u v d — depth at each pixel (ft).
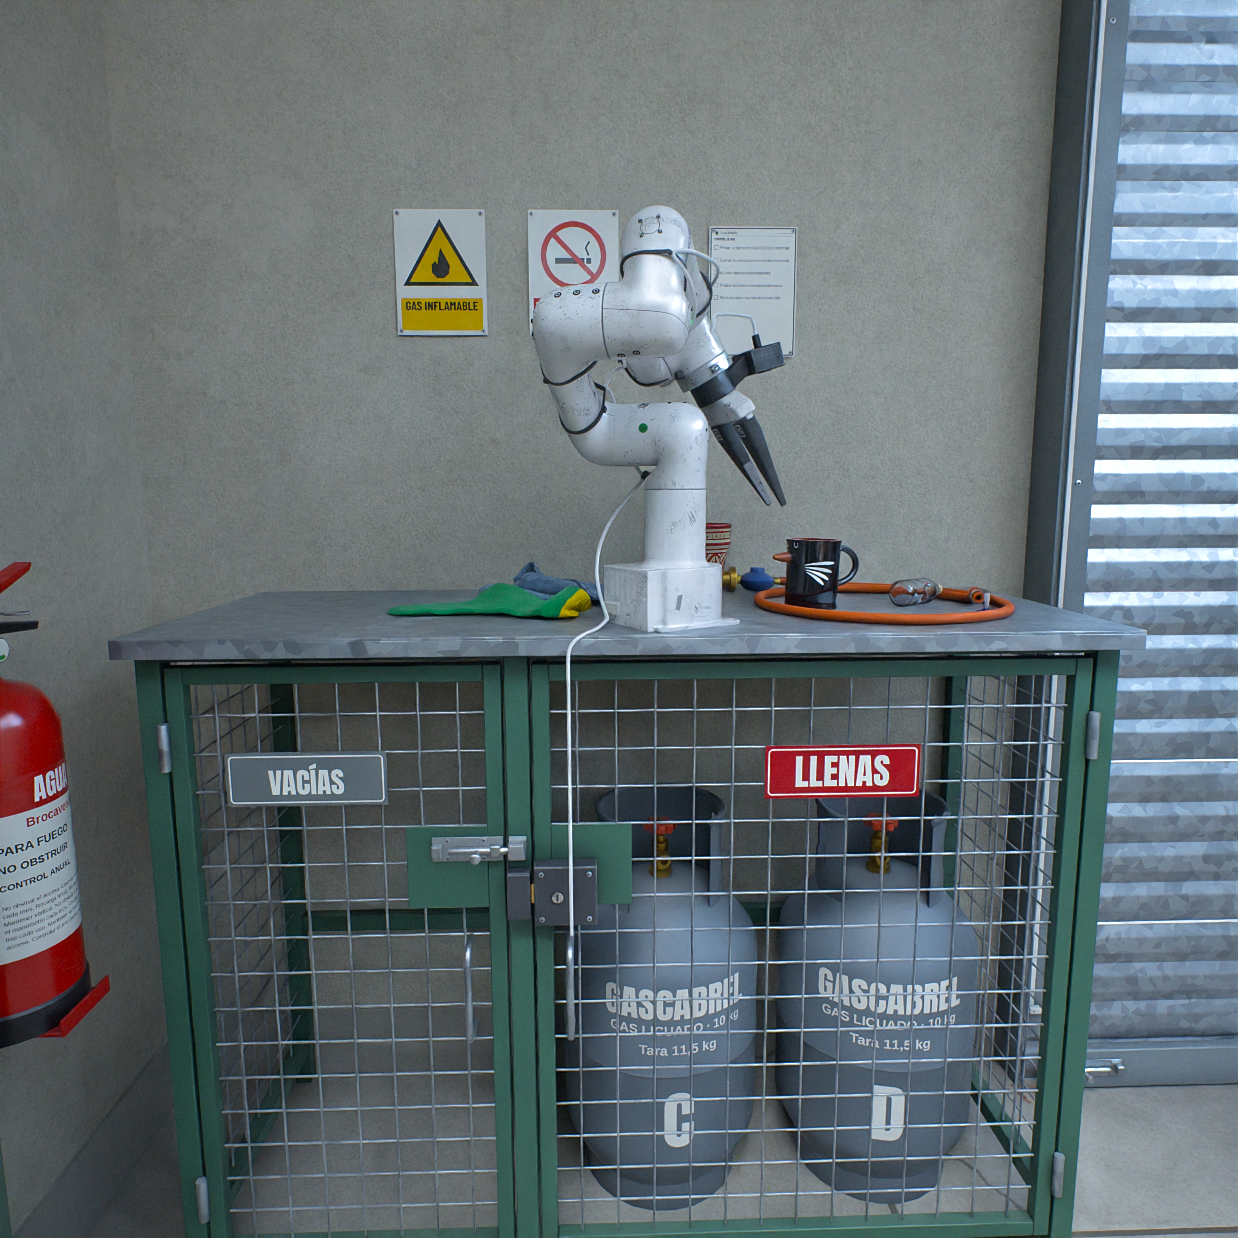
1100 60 4.273
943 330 4.766
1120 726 4.939
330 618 3.830
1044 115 4.616
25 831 2.967
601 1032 4.118
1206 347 4.685
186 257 4.583
